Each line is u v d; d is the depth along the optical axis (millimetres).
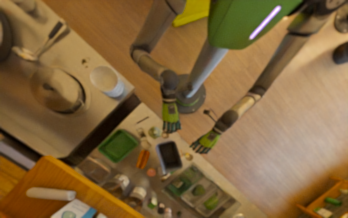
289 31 446
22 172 526
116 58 1395
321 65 1630
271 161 1878
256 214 1014
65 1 1246
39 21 616
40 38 632
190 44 1434
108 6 1287
